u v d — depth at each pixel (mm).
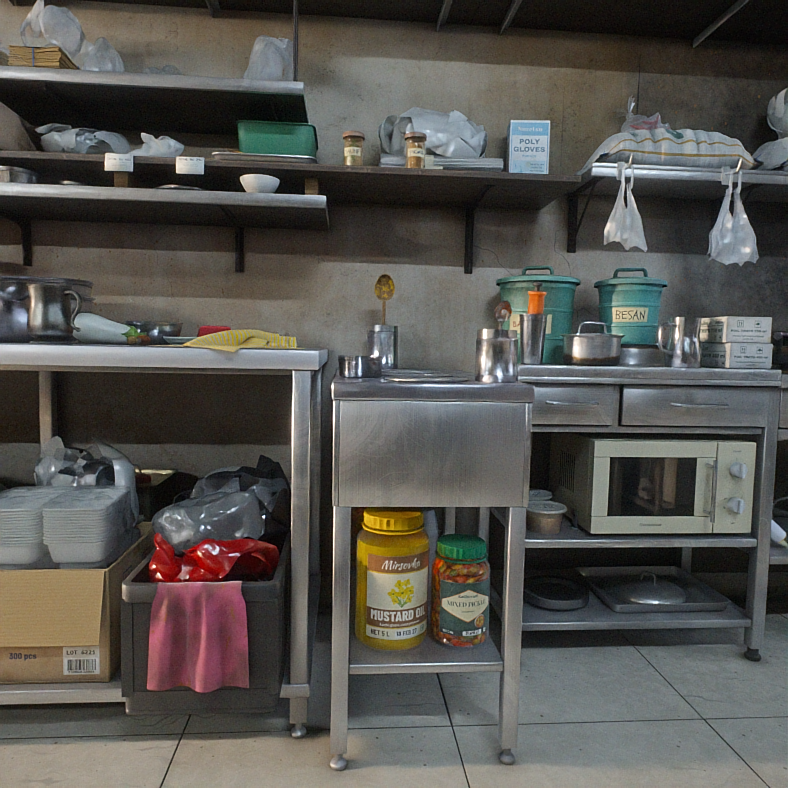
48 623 1277
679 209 2037
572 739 1365
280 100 1631
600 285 1848
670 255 2047
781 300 2089
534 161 1880
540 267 1867
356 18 1912
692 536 1716
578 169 2001
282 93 1563
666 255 2046
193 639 1188
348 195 1855
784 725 1433
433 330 2004
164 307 1933
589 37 1972
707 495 1691
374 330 1852
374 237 1967
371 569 1276
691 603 1751
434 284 1993
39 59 1515
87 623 1283
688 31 1948
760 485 1697
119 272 1914
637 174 1714
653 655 1751
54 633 1275
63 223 1890
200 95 1609
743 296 2077
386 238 1970
